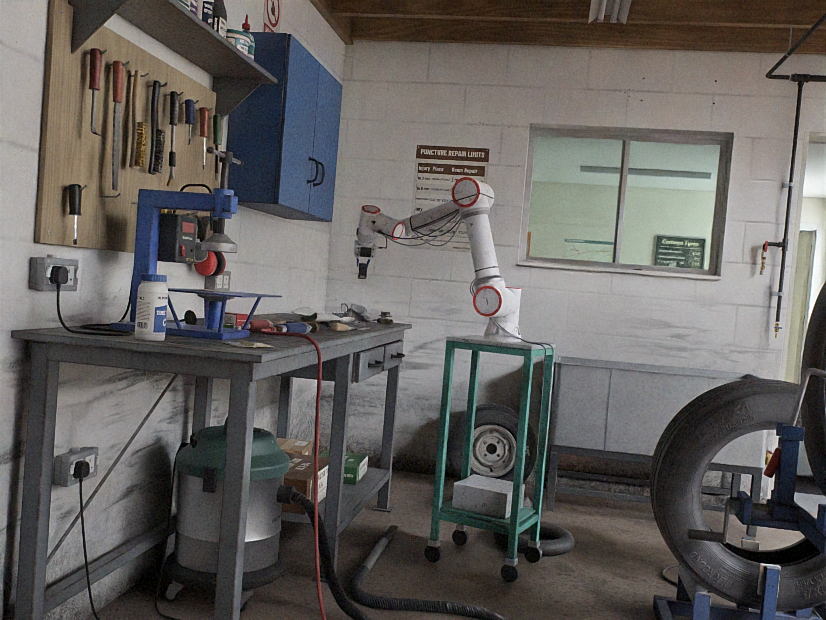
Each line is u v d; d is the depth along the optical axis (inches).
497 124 178.62
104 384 95.51
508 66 177.91
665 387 155.79
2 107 74.20
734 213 170.86
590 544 140.96
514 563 118.73
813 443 82.43
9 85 74.87
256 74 113.75
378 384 184.50
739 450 153.82
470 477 129.89
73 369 88.97
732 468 154.49
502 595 113.98
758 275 170.37
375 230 129.10
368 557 121.02
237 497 75.66
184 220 92.18
